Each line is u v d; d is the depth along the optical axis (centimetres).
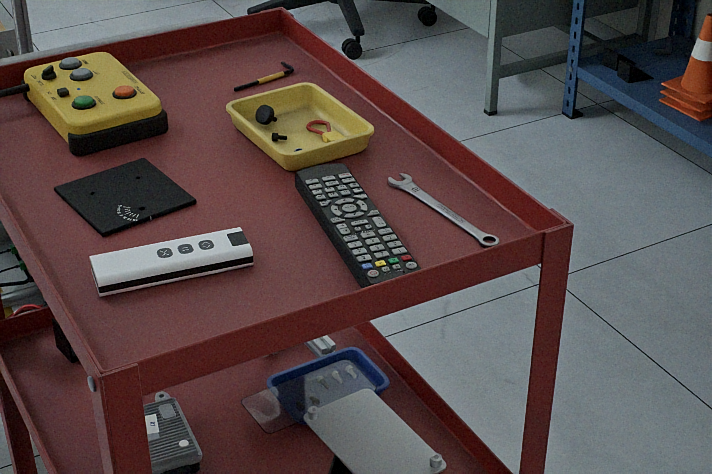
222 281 97.3
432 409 132.3
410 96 313.7
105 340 90.5
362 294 91.3
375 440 117.3
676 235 255.7
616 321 229.3
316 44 133.7
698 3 305.3
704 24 265.1
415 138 118.5
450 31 351.2
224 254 97.5
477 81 321.7
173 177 111.9
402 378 137.2
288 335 89.5
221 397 134.5
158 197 107.8
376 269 95.2
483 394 210.9
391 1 352.6
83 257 100.3
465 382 213.7
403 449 116.2
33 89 122.0
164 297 95.3
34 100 123.0
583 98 312.9
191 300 95.0
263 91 127.8
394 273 94.8
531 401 108.3
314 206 104.2
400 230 104.0
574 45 292.7
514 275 242.7
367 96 125.8
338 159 114.9
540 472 114.6
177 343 90.2
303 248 101.5
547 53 337.8
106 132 115.5
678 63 296.1
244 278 97.7
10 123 121.4
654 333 226.0
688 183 274.8
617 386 212.7
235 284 96.9
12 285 206.2
